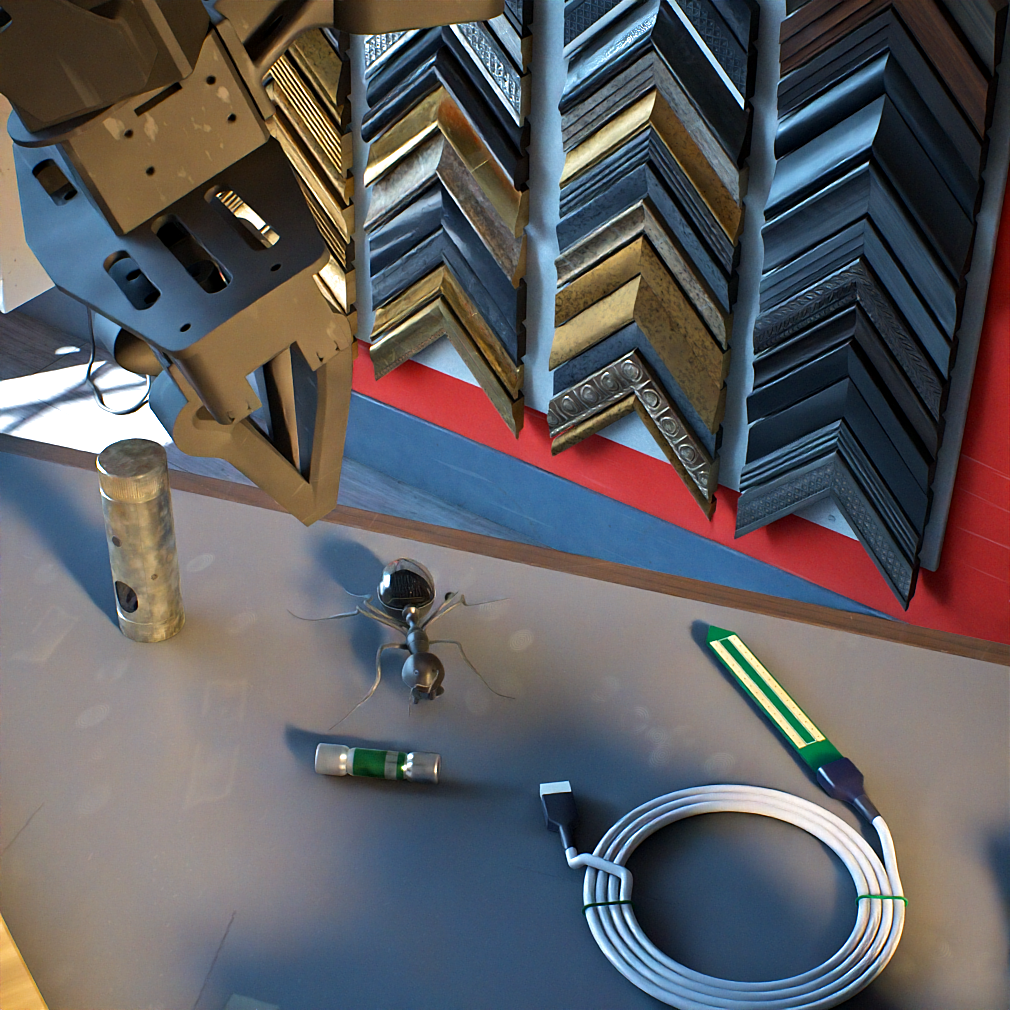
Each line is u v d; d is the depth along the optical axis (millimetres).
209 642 867
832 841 764
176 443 464
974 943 726
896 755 815
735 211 1907
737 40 1791
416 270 2212
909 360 1853
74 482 968
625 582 911
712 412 2042
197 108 442
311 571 912
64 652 858
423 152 2121
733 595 905
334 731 820
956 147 1710
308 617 884
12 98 408
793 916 738
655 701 842
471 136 2056
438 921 732
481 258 2138
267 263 416
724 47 1803
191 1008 691
